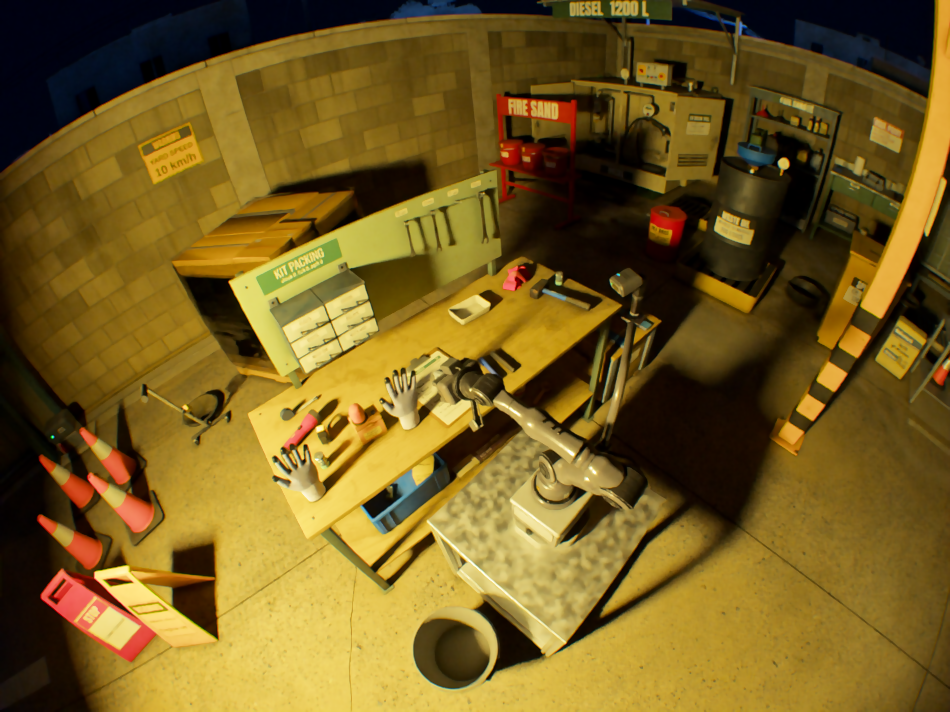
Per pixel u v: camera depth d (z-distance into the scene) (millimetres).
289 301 1197
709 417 2068
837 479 1618
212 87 2216
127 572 1052
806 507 1558
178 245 2667
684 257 3049
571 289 1729
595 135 4631
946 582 917
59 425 2052
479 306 1686
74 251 2042
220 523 1833
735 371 2295
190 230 2682
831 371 1466
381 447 1203
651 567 1524
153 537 1750
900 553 1189
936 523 1190
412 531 1543
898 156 2508
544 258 3495
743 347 2445
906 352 1886
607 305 1623
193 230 2700
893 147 2507
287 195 2538
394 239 1375
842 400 1985
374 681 1277
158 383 2746
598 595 940
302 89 2693
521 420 672
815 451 1775
